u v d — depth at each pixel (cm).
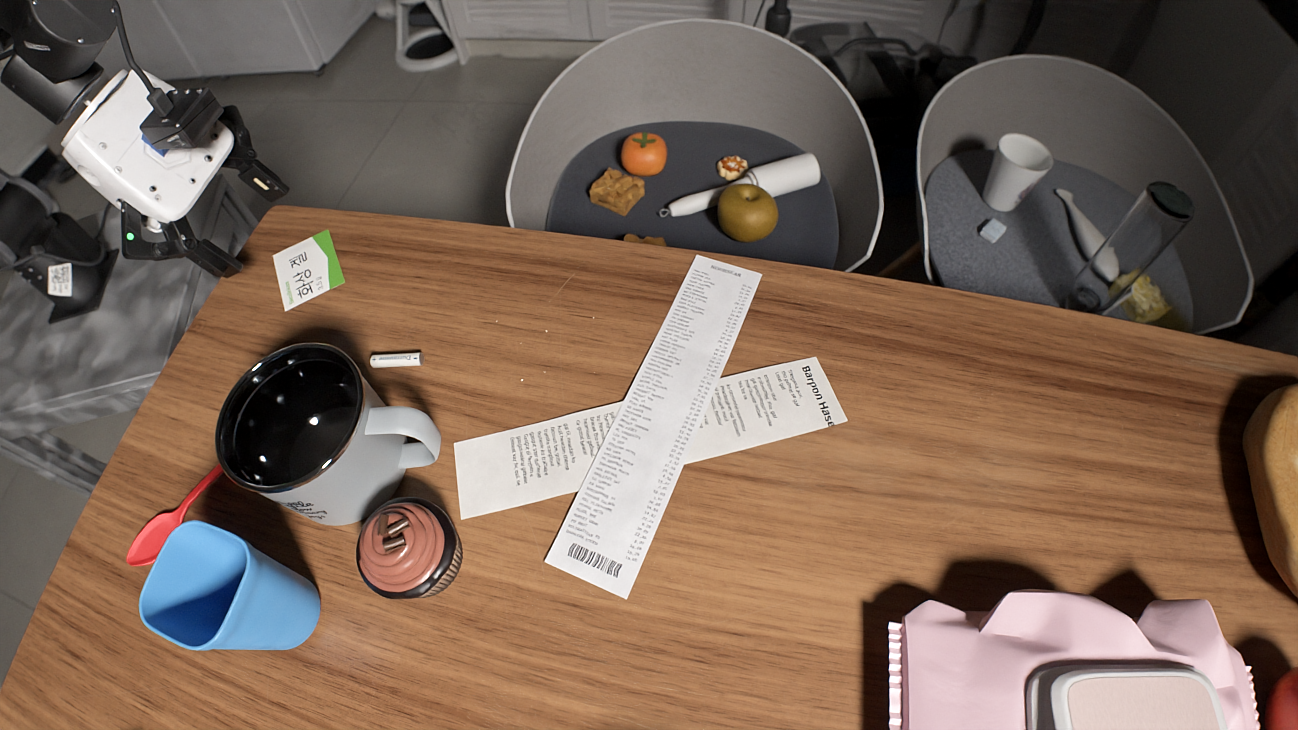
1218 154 110.0
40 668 33.7
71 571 37.6
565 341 46.5
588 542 37.9
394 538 32.6
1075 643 28.2
